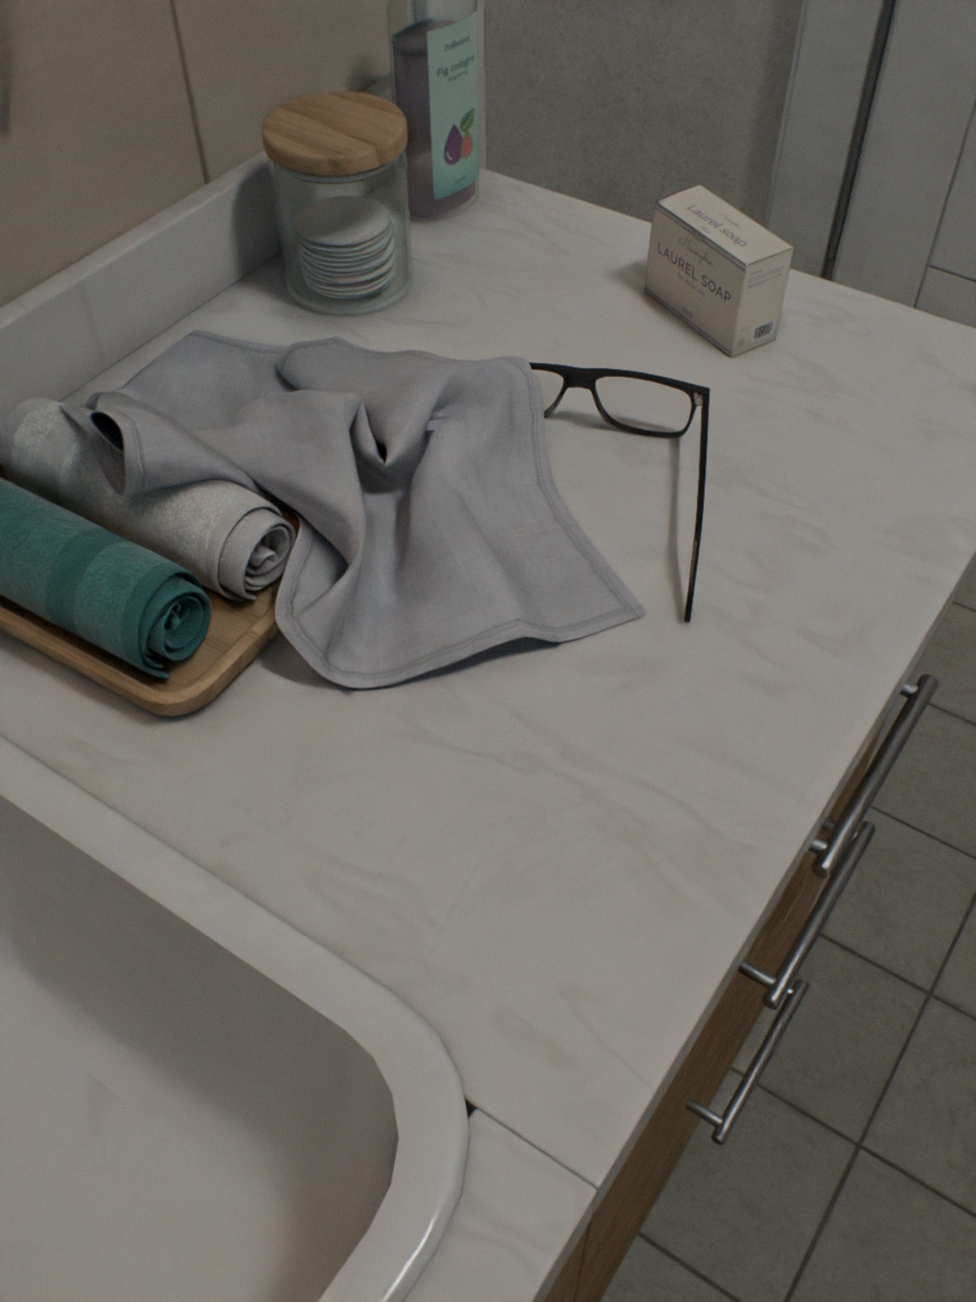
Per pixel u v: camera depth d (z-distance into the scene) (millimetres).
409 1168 395
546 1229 390
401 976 448
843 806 984
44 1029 570
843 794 934
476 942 457
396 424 591
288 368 675
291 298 747
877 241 1807
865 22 1655
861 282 1864
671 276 719
